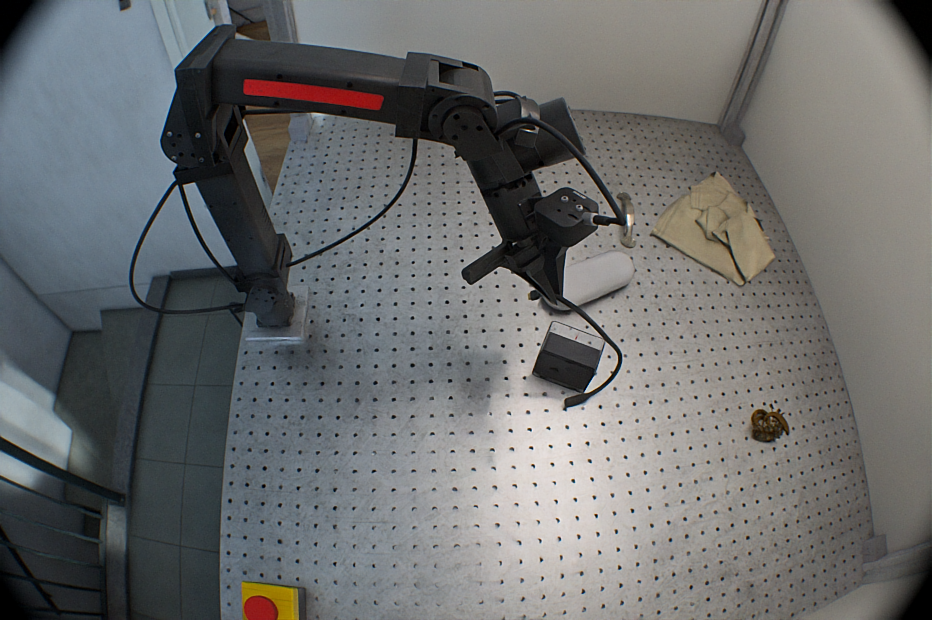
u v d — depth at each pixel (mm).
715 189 847
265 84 349
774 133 818
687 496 581
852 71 524
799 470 586
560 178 871
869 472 559
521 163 447
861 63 493
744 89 854
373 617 504
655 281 757
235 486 583
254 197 503
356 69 360
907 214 475
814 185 716
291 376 669
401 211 825
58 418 1923
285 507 573
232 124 426
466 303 732
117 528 1244
